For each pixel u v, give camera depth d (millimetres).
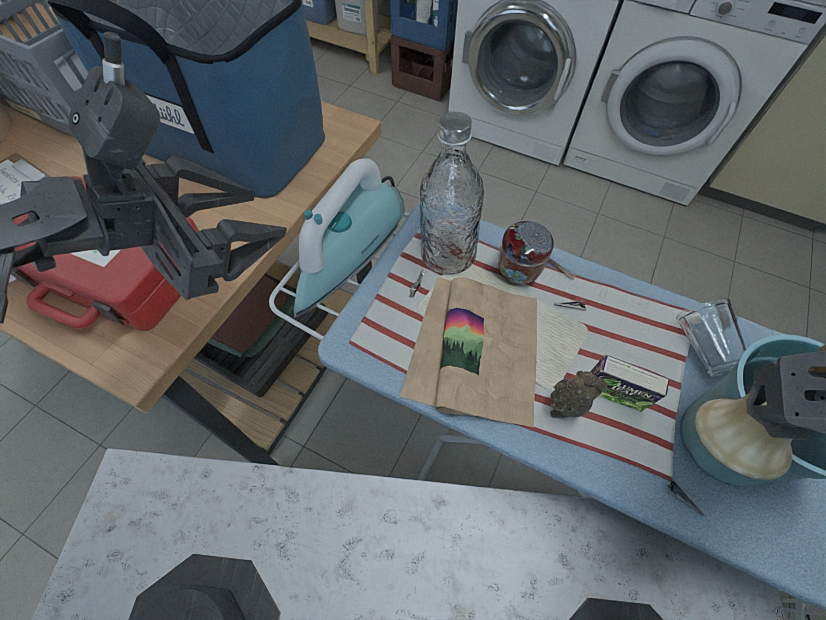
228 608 579
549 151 2115
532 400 635
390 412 1535
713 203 2071
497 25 1748
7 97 928
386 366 660
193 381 1345
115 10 574
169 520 678
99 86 280
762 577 539
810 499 577
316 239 649
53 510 1358
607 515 694
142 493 697
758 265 1892
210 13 822
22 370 1585
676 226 1994
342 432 1496
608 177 2105
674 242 1947
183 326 709
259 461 1218
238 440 1058
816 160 1711
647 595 641
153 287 671
